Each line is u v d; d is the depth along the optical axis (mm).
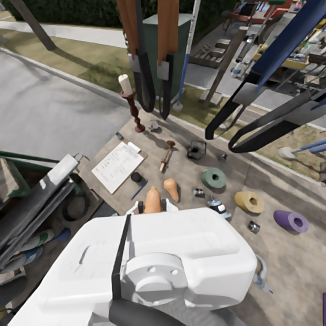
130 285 59
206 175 387
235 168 436
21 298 825
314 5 120
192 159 470
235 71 1999
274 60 168
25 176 732
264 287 256
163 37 224
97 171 476
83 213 1056
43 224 1075
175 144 510
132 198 418
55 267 63
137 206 149
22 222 621
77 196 1182
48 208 780
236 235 76
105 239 85
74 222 1065
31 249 905
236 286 55
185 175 441
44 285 54
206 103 1443
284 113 225
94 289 52
